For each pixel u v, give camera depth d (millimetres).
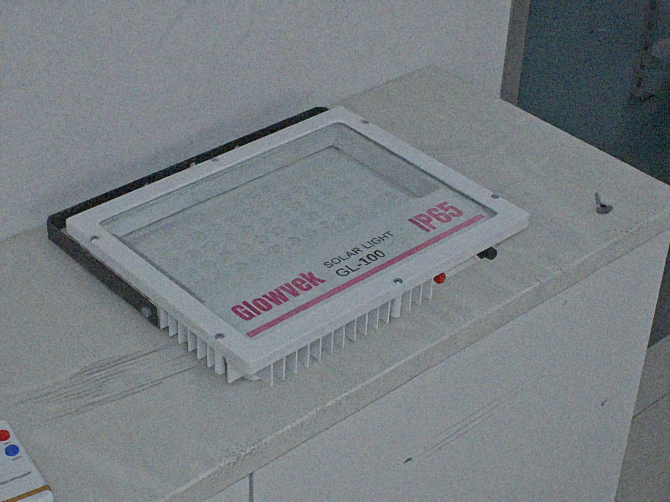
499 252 1395
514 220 1358
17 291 1314
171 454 1142
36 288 1319
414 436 1349
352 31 1600
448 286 1345
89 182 1429
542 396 1497
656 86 3394
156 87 1432
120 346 1253
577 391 1551
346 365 1242
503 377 1418
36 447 1142
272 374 1196
